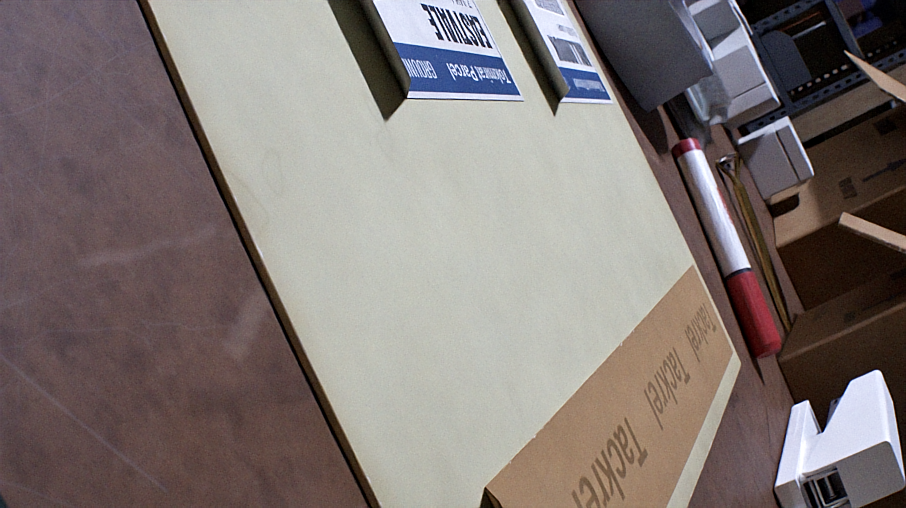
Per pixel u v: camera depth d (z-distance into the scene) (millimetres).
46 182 132
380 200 217
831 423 508
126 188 147
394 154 234
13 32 137
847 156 1042
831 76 4691
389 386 186
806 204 959
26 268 122
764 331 537
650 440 309
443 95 278
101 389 125
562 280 301
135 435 127
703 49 578
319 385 168
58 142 137
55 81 142
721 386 434
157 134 160
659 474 303
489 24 355
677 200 541
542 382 253
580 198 358
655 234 443
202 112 170
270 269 169
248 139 180
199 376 144
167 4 174
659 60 537
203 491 134
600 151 418
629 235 399
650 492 288
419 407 193
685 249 490
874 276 871
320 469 160
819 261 882
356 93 230
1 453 106
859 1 4154
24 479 108
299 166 192
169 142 162
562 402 259
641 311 366
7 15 137
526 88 360
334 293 184
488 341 234
